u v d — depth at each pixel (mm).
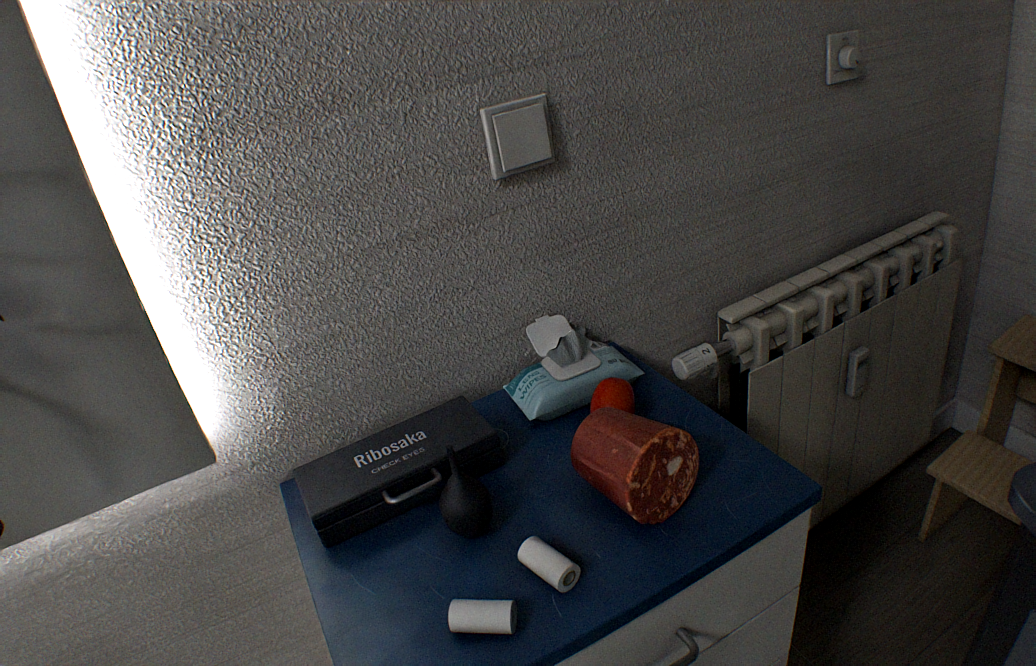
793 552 697
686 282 1038
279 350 774
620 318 1003
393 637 591
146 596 810
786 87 981
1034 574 383
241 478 813
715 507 667
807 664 1236
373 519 718
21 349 556
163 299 688
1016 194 1352
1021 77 1241
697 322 1085
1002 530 1398
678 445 643
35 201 518
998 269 1461
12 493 598
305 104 681
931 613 1265
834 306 1165
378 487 707
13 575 712
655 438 624
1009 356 1253
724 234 1037
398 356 853
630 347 1035
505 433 837
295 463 842
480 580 637
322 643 982
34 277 540
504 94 781
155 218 653
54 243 539
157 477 668
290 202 715
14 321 545
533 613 593
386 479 714
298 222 727
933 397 1418
